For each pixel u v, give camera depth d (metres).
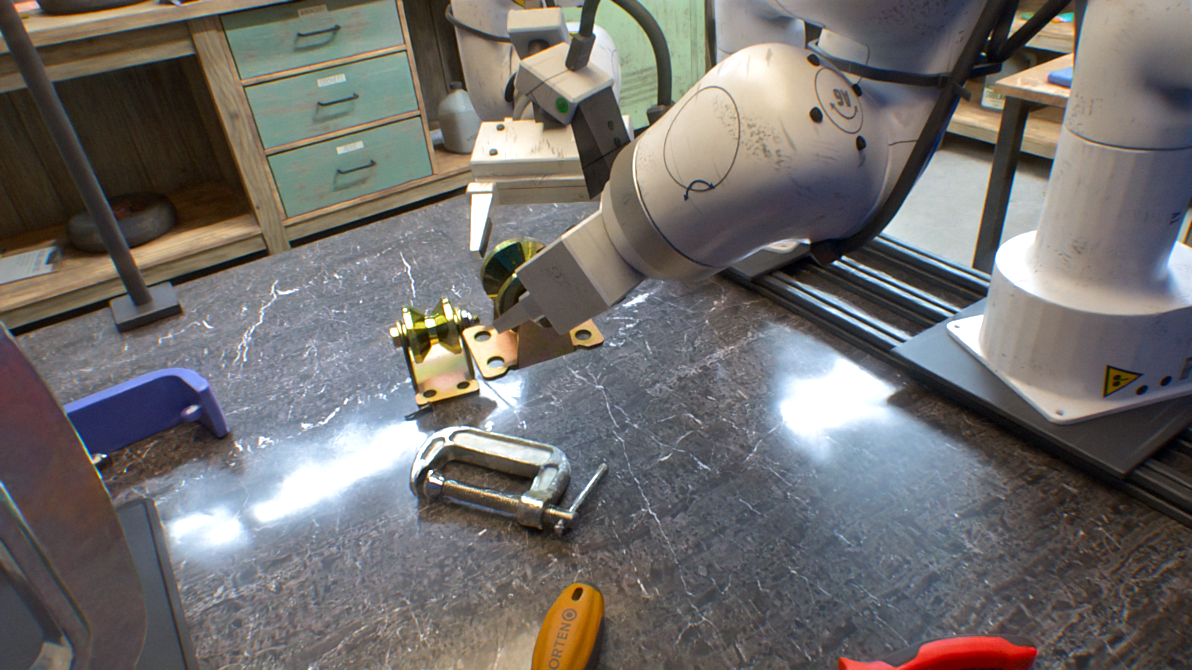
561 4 0.589
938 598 0.454
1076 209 0.500
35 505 0.336
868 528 0.501
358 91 2.630
